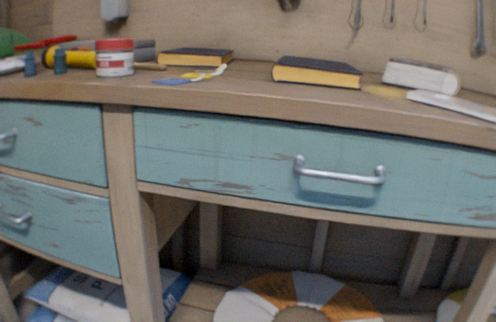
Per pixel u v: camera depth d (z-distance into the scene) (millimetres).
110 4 930
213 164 503
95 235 610
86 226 609
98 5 1002
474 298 496
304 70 540
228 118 475
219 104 459
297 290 1029
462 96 650
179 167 518
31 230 662
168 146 511
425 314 924
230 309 950
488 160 403
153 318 666
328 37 887
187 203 913
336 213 488
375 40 858
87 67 665
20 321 958
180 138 502
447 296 975
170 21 970
